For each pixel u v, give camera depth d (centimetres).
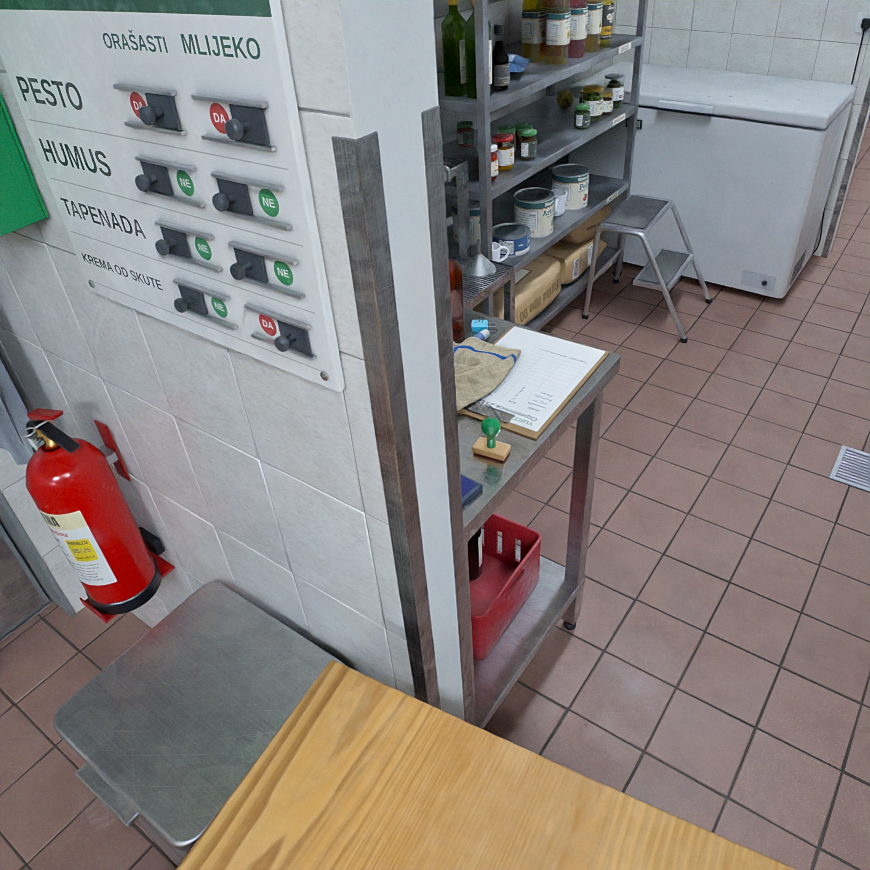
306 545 110.0
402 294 72.8
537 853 70.3
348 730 81.8
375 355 74.2
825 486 234.9
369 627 112.9
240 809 75.2
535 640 171.7
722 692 179.4
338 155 62.0
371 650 117.6
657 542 220.2
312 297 72.9
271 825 73.8
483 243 245.7
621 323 323.2
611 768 166.0
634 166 331.6
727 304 331.8
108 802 106.3
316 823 73.7
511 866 69.5
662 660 187.8
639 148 325.5
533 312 298.1
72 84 77.5
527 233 272.5
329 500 97.7
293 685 119.0
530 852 70.4
